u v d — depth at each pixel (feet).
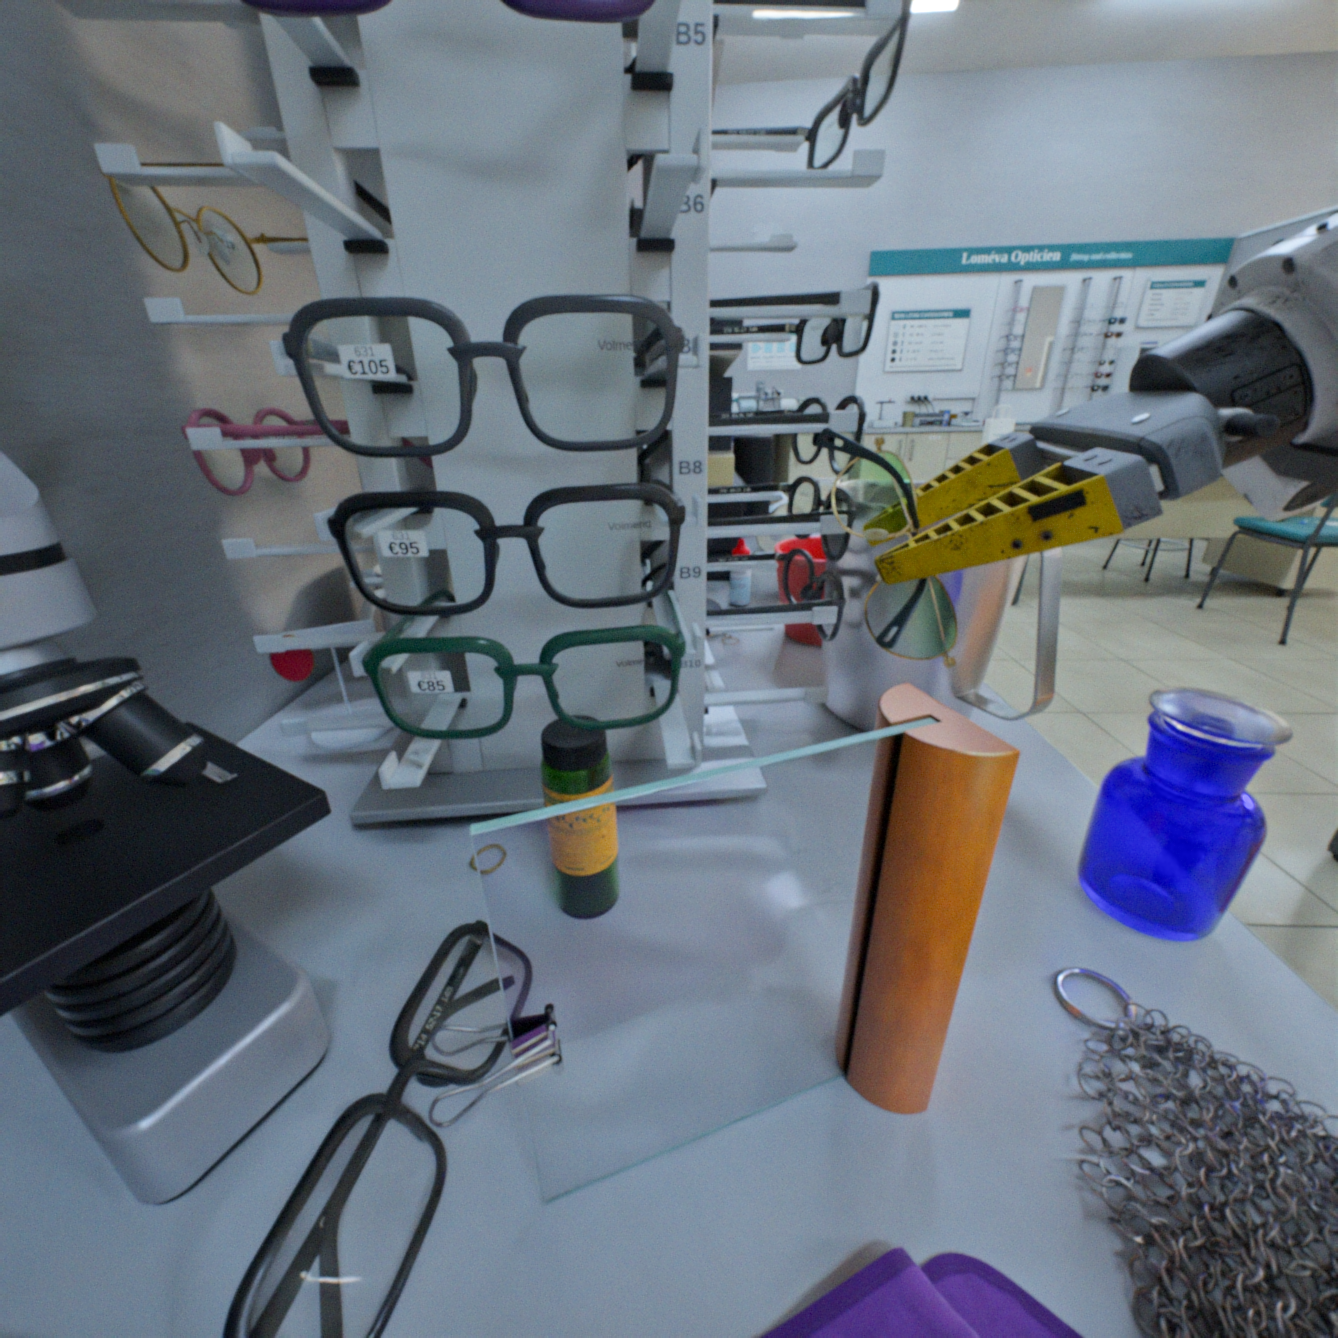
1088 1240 0.564
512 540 1.018
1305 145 12.857
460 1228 0.582
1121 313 14.188
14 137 0.982
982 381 14.918
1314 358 0.660
